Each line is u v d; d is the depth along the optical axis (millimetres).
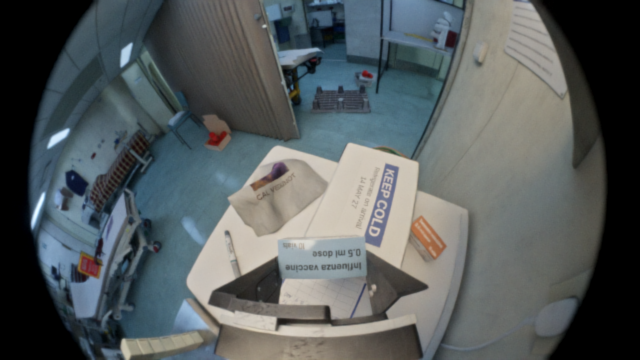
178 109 2924
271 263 131
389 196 235
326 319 55
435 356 149
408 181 244
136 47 865
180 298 922
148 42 893
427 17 1353
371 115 1828
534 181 106
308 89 2408
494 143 241
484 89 279
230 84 1288
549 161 71
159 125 2425
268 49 891
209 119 1723
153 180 1861
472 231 266
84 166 966
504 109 194
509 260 124
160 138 2687
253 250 323
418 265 261
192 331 184
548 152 72
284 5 2235
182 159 1957
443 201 321
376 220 219
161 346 93
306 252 141
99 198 1168
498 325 74
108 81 893
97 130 1136
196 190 1564
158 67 1366
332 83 2443
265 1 2182
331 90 2204
